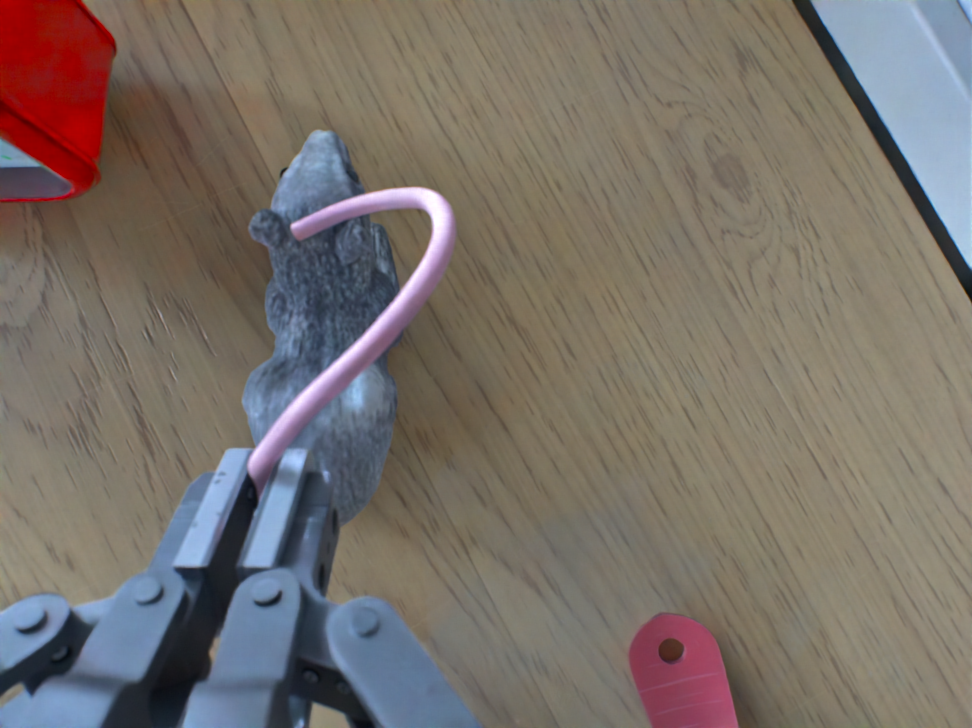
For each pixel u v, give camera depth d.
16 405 0.246
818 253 0.258
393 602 0.243
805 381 0.254
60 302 0.250
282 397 0.199
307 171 0.193
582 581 0.245
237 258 0.253
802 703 0.243
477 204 0.257
